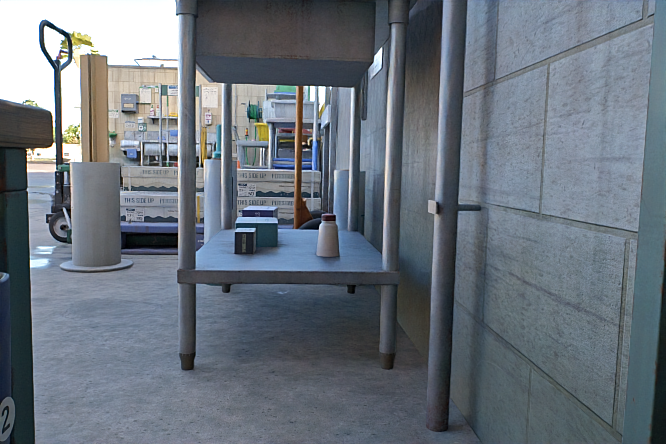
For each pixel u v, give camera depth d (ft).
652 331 1.579
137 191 11.046
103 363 4.391
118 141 37.840
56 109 10.752
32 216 15.509
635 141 1.837
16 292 1.309
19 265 1.321
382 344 4.381
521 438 2.689
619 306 1.911
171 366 4.361
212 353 4.681
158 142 35.980
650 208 1.597
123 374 4.174
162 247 9.892
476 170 3.401
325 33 4.327
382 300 4.362
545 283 2.464
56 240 11.013
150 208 9.985
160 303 6.296
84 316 5.700
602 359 2.009
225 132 6.689
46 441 3.156
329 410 3.642
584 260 2.142
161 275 7.851
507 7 2.951
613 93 1.967
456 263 3.777
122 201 9.923
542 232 2.501
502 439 2.925
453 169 3.233
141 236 10.060
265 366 4.408
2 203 1.252
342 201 7.280
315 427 3.401
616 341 1.925
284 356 4.649
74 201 8.051
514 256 2.807
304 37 4.319
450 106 3.198
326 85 5.707
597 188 2.059
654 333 1.571
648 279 1.601
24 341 1.353
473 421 3.383
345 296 6.843
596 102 2.075
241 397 3.812
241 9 4.266
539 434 2.499
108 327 5.343
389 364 4.392
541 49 2.540
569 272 2.255
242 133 38.373
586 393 2.113
